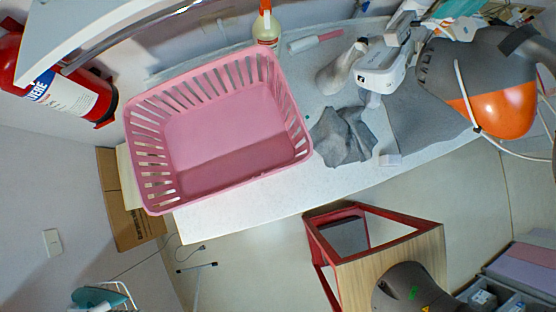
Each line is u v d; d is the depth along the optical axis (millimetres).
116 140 1104
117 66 560
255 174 600
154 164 1508
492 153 1516
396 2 644
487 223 1439
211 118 618
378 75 296
